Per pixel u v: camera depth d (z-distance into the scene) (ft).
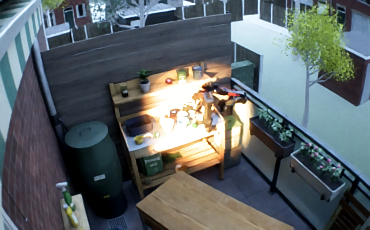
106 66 8.852
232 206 6.323
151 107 10.314
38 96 7.362
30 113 5.732
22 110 4.990
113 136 10.183
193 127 9.517
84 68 8.549
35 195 4.111
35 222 3.458
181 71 9.663
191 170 10.580
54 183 6.185
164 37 9.248
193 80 9.928
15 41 2.563
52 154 7.230
